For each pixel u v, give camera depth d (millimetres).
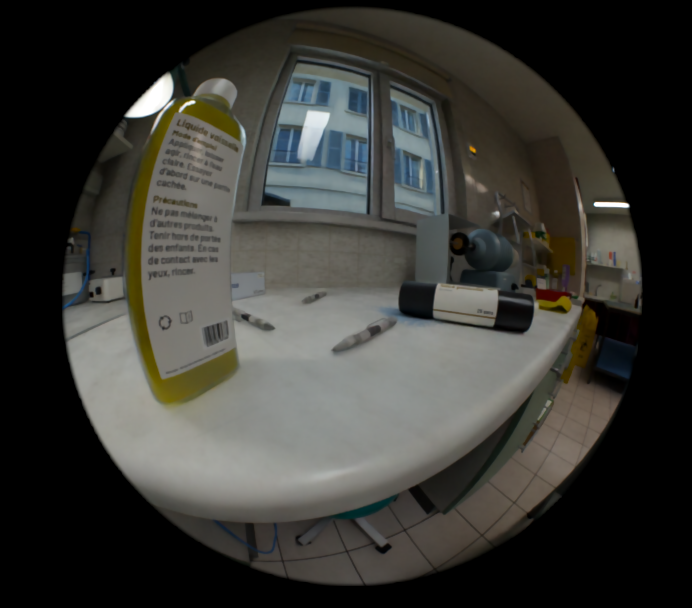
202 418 66
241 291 391
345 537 335
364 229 683
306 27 303
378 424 82
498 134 965
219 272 96
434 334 217
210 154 69
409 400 101
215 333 94
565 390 925
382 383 120
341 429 78
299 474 51
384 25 351
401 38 459
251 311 291
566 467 287
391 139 665
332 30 352
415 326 247
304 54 456
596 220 1600
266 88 430
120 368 70
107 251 311
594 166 678
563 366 233
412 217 807
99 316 139
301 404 95
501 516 263
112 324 132
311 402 97
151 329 56
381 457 62
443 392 106
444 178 870
